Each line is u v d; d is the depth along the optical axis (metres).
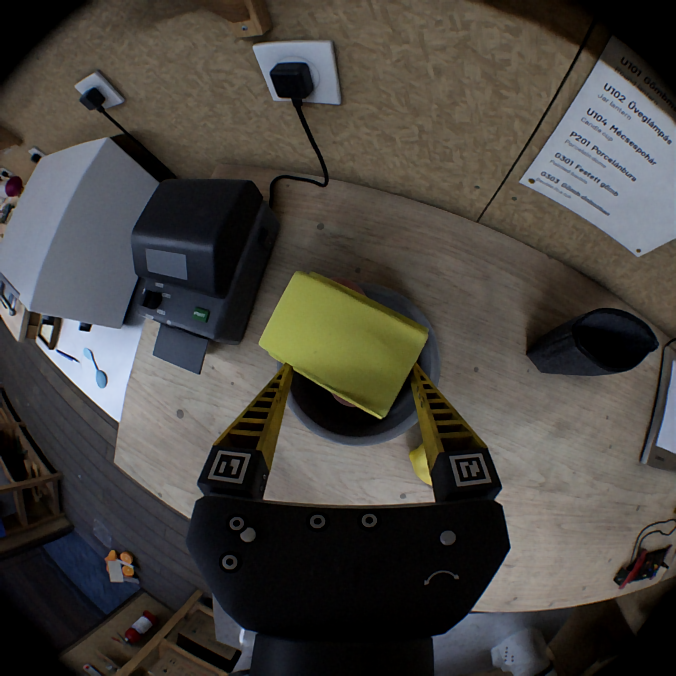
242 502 0.093
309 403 0.334
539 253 0.347
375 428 0.310
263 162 0.402
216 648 0.842
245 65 0.198
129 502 1.337
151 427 0.392
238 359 0.384
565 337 0.240
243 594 0.062
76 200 0.298
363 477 0.348
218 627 0.516
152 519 1.307
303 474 0.358
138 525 1.315
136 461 0.391
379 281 0.371
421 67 0.161
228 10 0.102
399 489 0.341
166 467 0.383
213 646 0.848
